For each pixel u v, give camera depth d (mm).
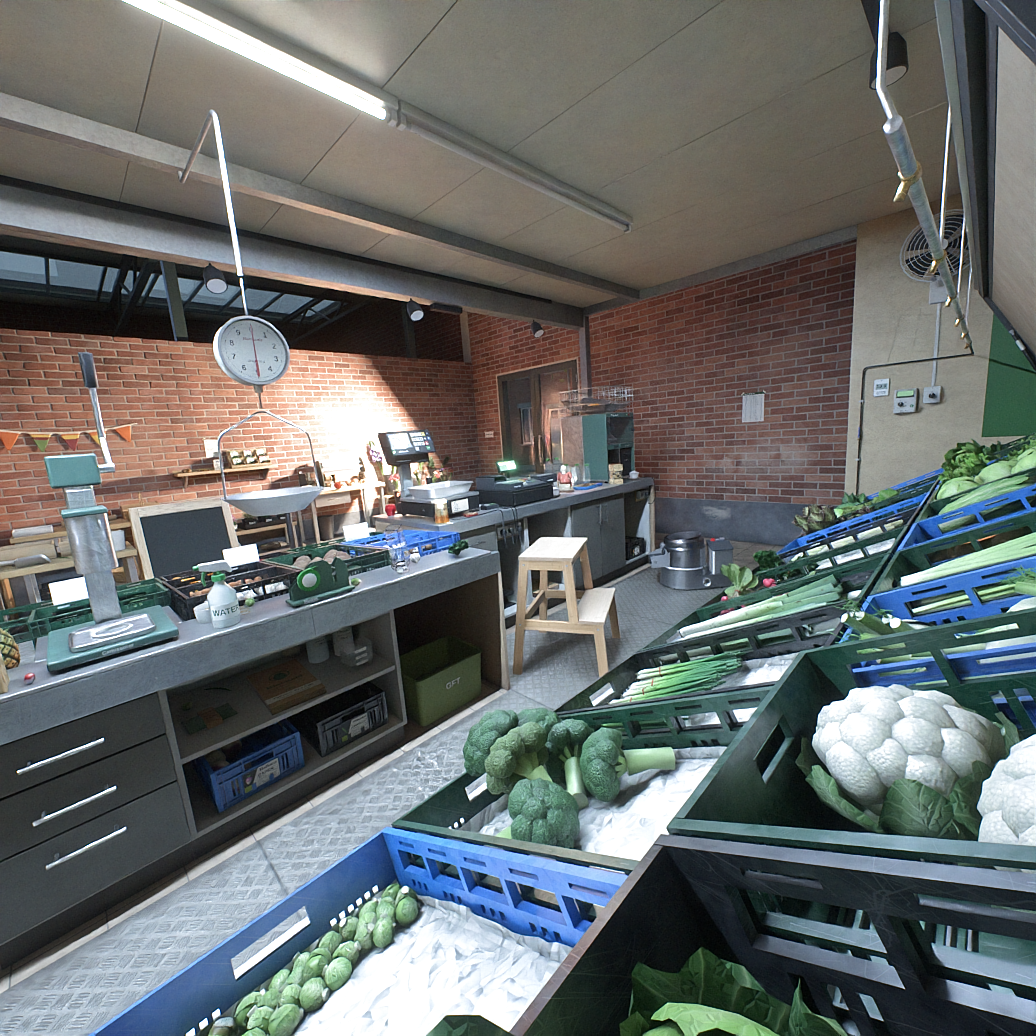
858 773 437
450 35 1403
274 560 2381
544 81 1615
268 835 1639
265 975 634
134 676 1347
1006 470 1694
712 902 340
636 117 1838
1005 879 225
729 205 2651
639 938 319
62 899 1284
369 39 1395
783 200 2636
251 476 5568
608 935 306
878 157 2254
